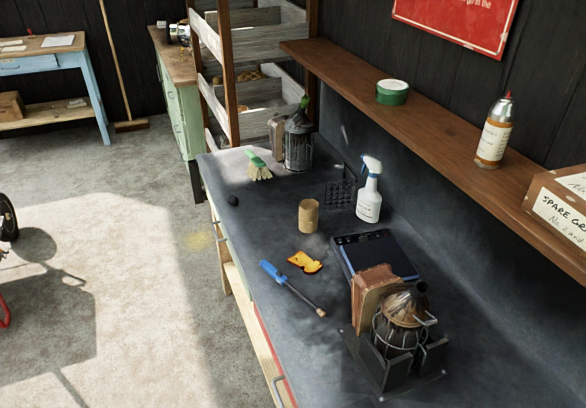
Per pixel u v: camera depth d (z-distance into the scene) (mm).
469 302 1136
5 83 3460
